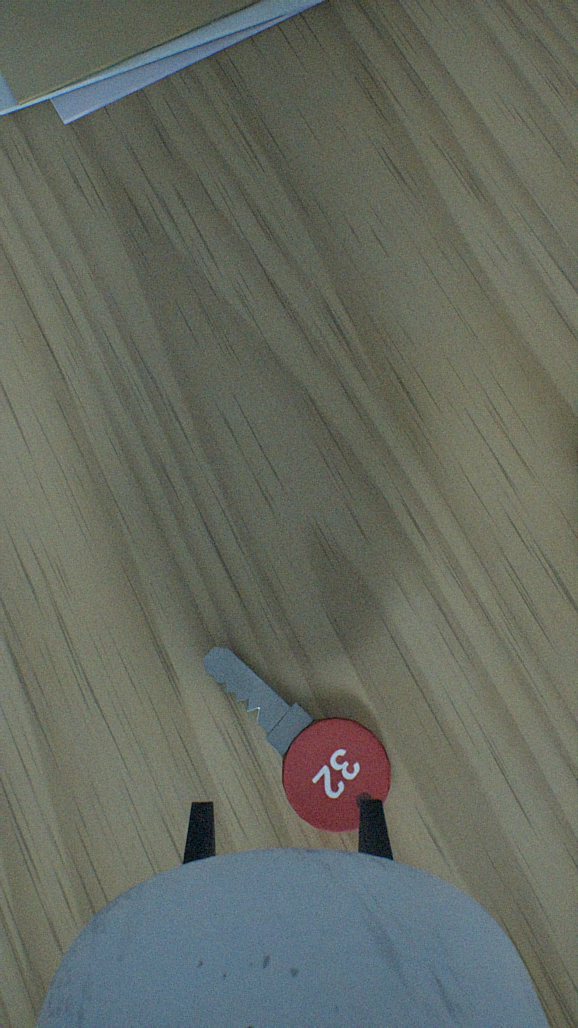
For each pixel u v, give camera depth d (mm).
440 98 228
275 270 214
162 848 174
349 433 200
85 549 193
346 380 204
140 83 230
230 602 189
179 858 174
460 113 227
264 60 233
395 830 174
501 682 182
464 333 207
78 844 175
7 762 180
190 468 199
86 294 213
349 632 186
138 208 220
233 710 182
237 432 201
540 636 185
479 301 210
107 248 217
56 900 172
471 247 214
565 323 207
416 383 204
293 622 187
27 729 182
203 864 112
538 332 207
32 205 221
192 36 232
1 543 194
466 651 185
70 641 187
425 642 185
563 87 228
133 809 177
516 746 179
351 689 183
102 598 190
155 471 199
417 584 189
